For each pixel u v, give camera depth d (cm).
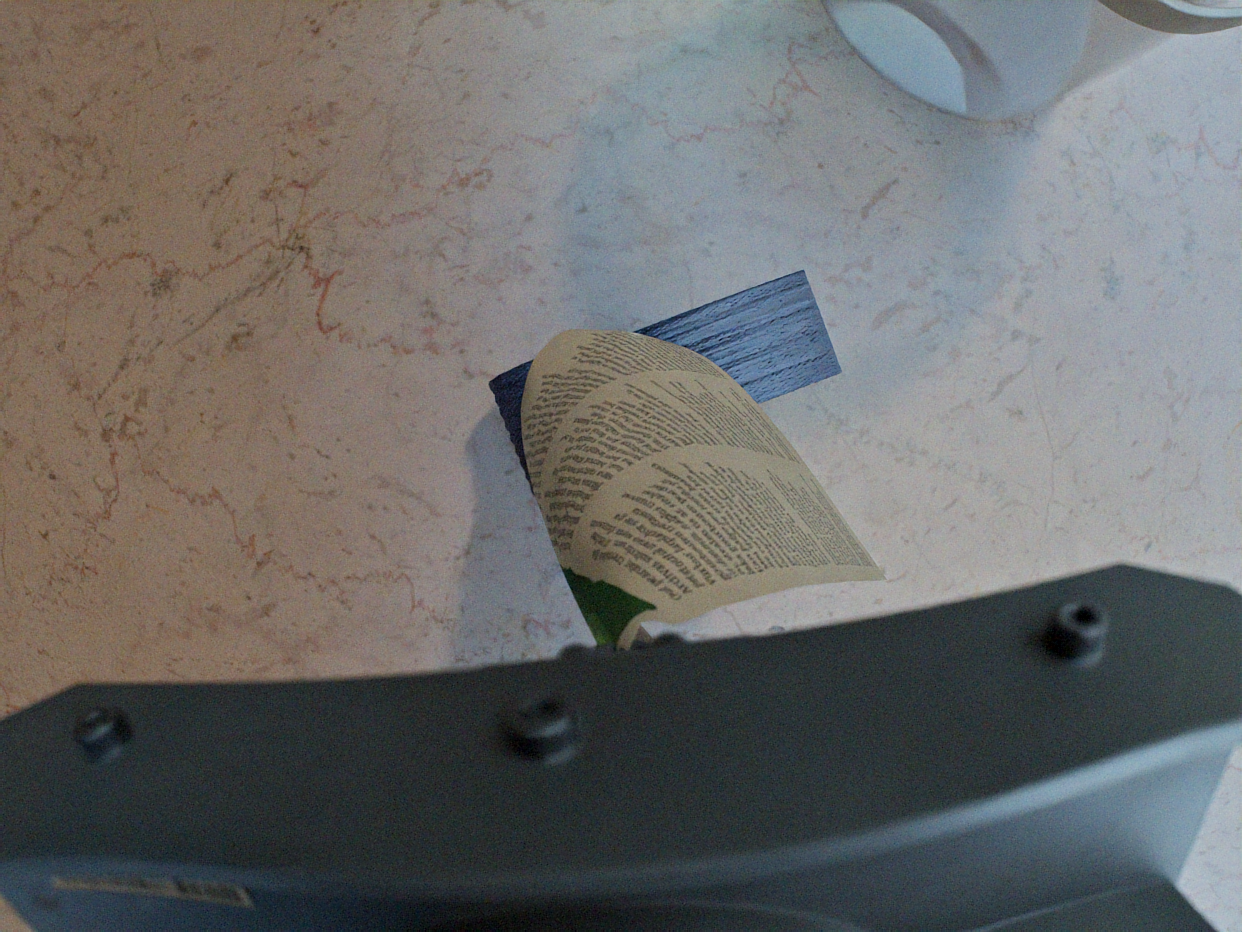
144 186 31.0
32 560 34.8
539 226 30.7
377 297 31.5
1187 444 30.6
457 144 30.3
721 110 29.5
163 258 31.6
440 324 31.6
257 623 34.3
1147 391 30.3
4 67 30.2
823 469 31.8
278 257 31.4
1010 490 31.5
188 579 34.2
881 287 30.4
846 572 19.1
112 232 31.4
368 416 32.4
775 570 15.1
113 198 31.1
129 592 34.6
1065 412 30.8
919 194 29.7
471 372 31.9
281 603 34.1
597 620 14.3
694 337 31.0
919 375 31.0
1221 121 27.9
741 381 31.2
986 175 29.3
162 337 32.2
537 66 29.5
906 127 29.2
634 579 13.0
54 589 35.0
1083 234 29.4
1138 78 27.8
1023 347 30.5
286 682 5.2
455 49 29.5
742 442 21.3
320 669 34.5
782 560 15.8
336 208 30.9
